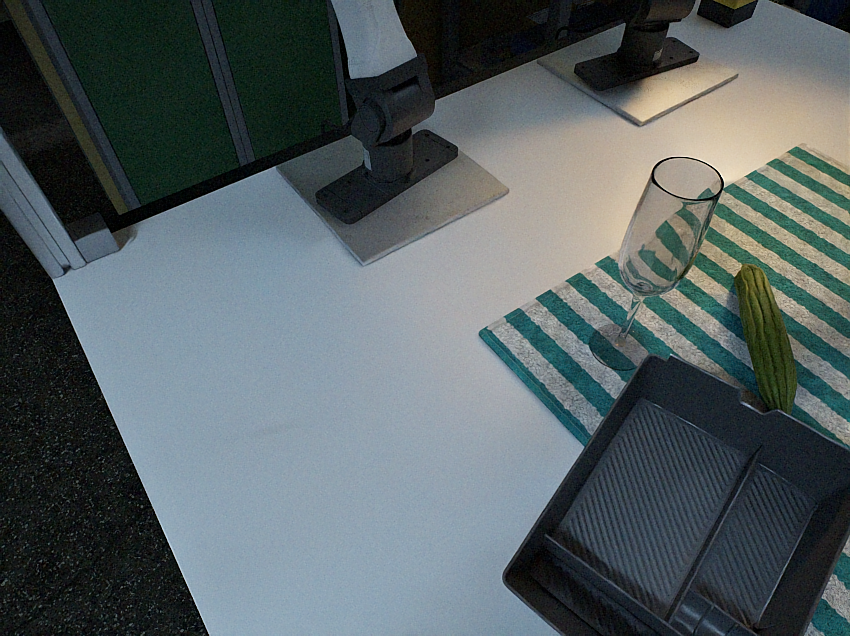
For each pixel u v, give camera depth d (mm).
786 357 564
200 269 700
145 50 1225
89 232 689
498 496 524
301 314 655
